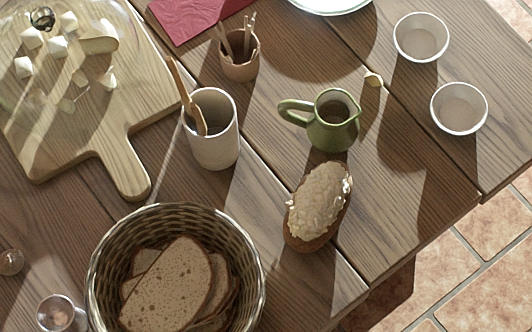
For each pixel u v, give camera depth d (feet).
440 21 4.550
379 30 4.637
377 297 6.756
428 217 4.338
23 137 4.455
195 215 4.163
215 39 4.654
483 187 4.372
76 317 4.146
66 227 4.388
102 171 4.465
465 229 6.884
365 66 4.609
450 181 4.387
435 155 4.429
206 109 4.299
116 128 4.451
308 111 4.194
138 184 4.362
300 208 4.133
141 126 4.489
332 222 4.176
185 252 4.136
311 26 4.657
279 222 4.357
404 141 4.455
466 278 6.776
